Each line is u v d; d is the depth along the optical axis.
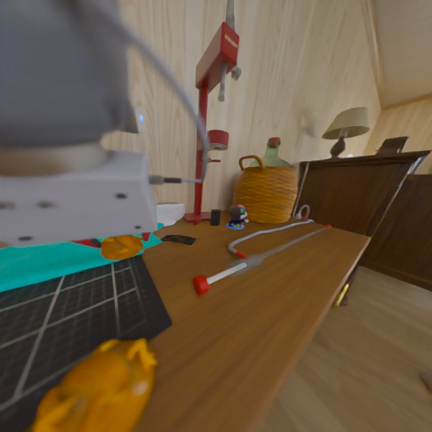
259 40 0.482
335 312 0.825
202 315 0.134
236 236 0.339
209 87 0.358
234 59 0.277
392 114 1.651
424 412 0.467
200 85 0.353
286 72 0.603
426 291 1.057
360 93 1.154
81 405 0.062
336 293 0.175
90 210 0.084
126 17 0.292
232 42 0.265
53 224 0.086
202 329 0.121
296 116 0.749
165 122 0.398
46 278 0.157
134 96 0.341
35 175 0.055
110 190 0.075
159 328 0.118
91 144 0.065
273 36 0.509
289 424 0.426
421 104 1.484
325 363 0.580
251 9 0.433
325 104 0.884
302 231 0.411
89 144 0.061
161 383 0.088
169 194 0.477
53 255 0.203
